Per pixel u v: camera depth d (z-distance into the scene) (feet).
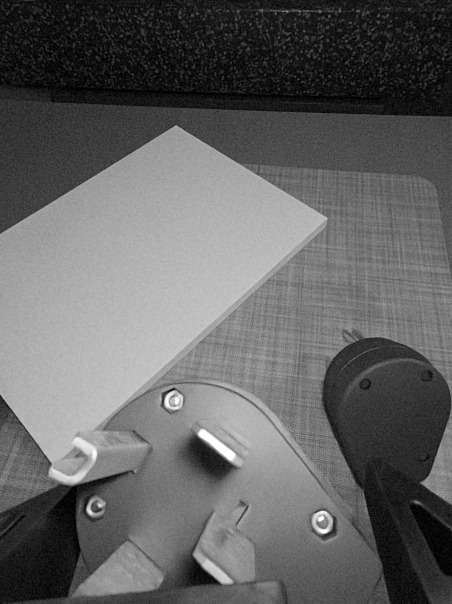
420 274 1.151
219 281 1.111
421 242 1.213
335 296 1.120
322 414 0.947
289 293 1.131
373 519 0.387
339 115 1.571
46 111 1.647
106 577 0.280
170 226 1.227
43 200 1.372
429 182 1.348
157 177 1.347
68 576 0.361
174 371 1.016
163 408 0.386
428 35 1.513
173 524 0.352
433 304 1.096
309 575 0.336
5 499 0.873
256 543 0.344
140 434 0.376
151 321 1.050
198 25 1.569
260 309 1.106
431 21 1.475
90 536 0.352
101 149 1.508
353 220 1.269
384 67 1.621
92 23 1.608
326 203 1.313
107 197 1.303
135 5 1.545
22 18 1.625
